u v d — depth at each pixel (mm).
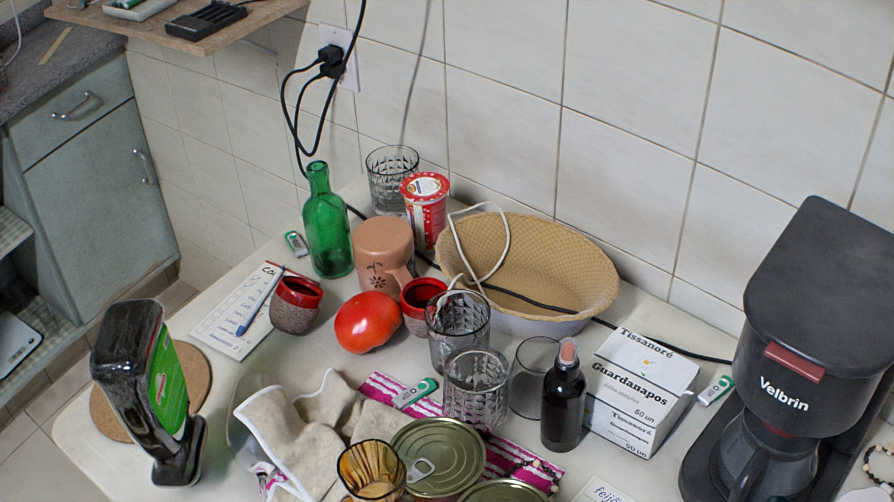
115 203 1881
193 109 1631
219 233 1947
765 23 809
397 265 1141
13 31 1622
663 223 1115
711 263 1112
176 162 1839
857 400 769
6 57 1585
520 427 1063
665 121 993
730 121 935
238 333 1133
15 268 2104
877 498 910
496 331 1156
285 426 978
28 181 1606
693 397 1097
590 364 1034
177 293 2264
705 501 963
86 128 1674
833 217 839
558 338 1135
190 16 1123
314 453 988
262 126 1525
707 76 908
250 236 1859
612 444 1051
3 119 1416
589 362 1036
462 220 1170
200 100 1591
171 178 1911
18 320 1997
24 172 1587
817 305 759
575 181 1159
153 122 1776
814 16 765
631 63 959
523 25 1010
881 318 753
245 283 1199
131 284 2074
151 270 2112
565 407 965
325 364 1117
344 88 1296
